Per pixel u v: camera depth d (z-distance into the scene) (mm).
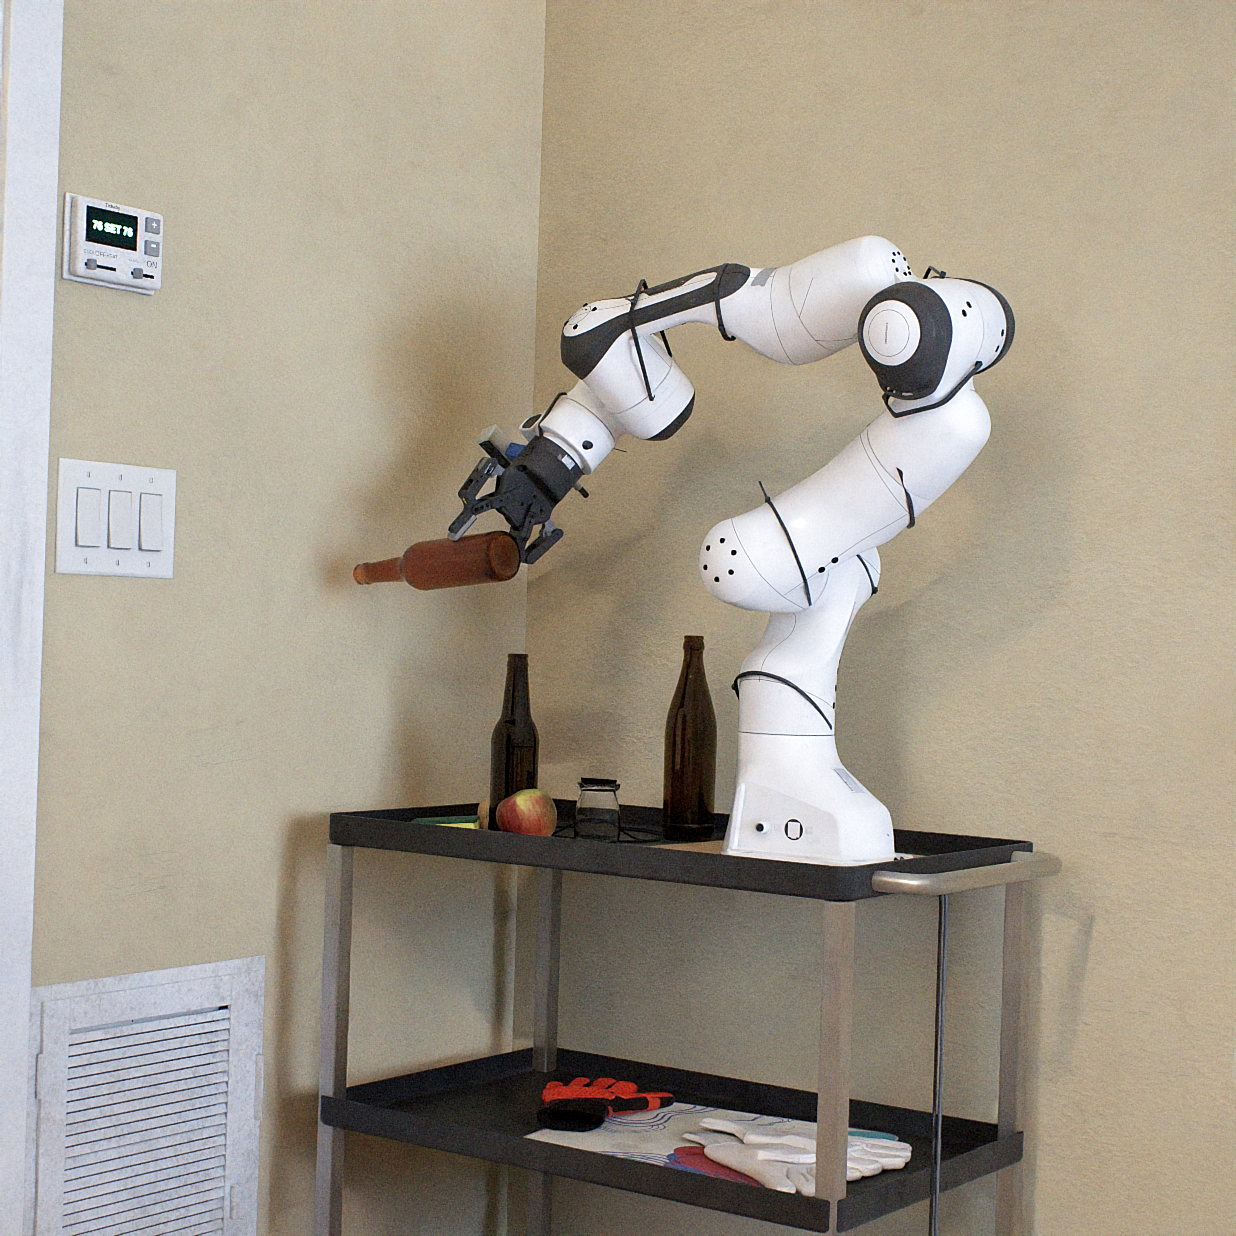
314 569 2751
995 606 2668
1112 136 2592
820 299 2372
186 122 2561
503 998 3078
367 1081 2853
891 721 2749
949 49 2722
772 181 2872
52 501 2415
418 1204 2941
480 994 3037
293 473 2717
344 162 2778
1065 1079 2600
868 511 2379
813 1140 2484
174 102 2545
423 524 2917
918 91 2747
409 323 2885
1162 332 2549
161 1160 2561
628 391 2537
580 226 3057
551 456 2601
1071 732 2605
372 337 2828
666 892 2945
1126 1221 2551
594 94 3048
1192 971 2510
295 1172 2749
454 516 2968
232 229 2624
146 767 2535
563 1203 3036
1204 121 2525
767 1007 2847
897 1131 2672
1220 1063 2489
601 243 3035
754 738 2465
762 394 2873
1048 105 2641
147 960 2543
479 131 2991
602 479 3025
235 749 2648
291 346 2709
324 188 2750
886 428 2353
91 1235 2476
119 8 2475
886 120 2773
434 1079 2818
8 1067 2366
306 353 2731
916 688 2729
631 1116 2709
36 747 2387
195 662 2592
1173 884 2526
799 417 2839
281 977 2721
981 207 2691
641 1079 2903
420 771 2924
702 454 2927
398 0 2852
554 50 3092
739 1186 2282
